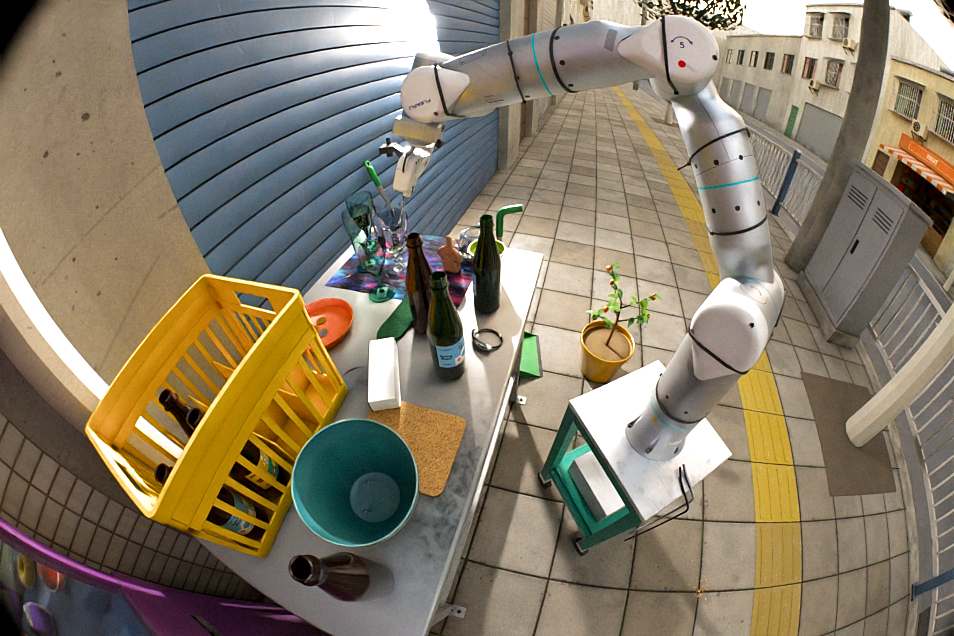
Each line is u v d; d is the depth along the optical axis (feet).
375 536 1.330
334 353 2.280
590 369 4.795
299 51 2.285
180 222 1.600
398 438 1.450
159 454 1.352
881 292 4.058
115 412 1.008
